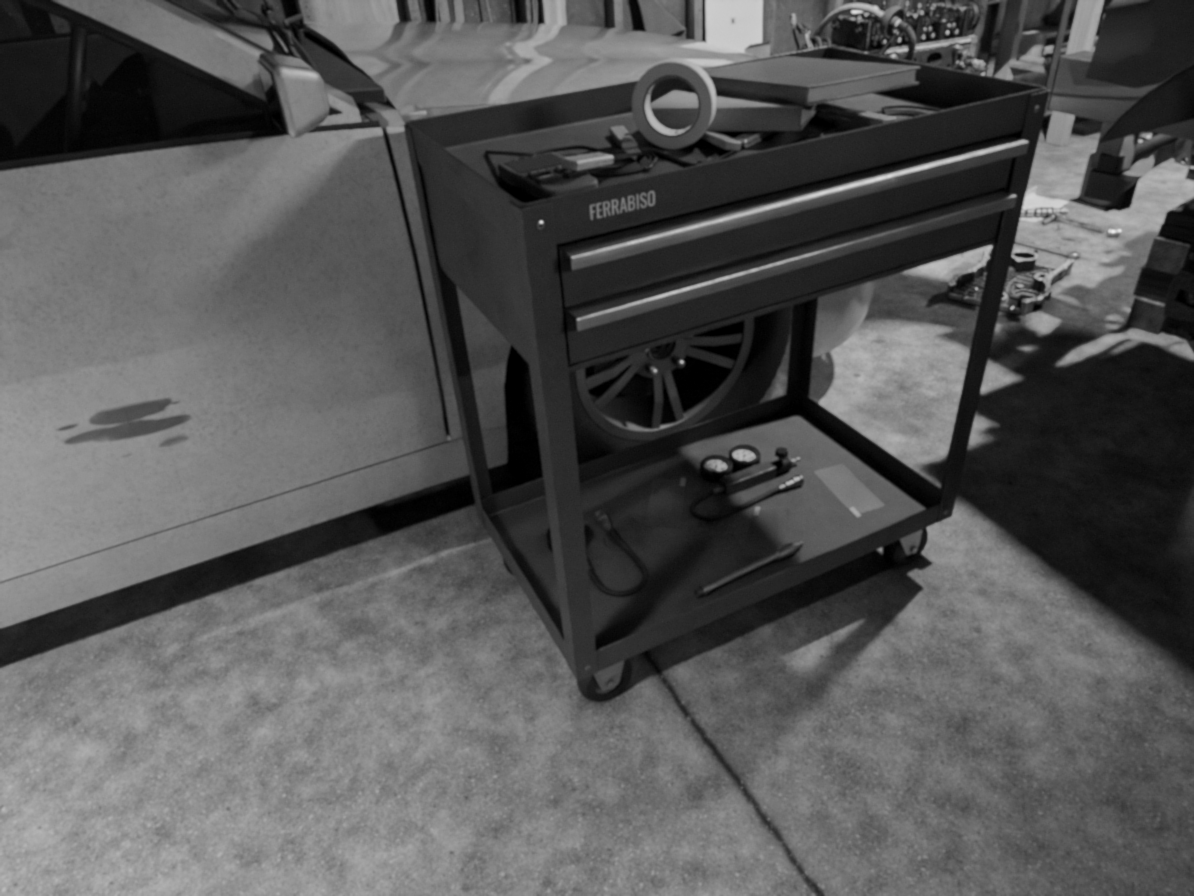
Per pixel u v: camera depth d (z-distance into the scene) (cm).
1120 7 148.2
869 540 148.2
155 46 118.8
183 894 120.9
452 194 112.2
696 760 133.2
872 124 115.4
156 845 127.5
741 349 186.8
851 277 114.6
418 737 140.4
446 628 160.5
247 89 124.1
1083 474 185.8
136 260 122.2
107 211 118.8
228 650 159.6
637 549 154.8
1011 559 165.5
